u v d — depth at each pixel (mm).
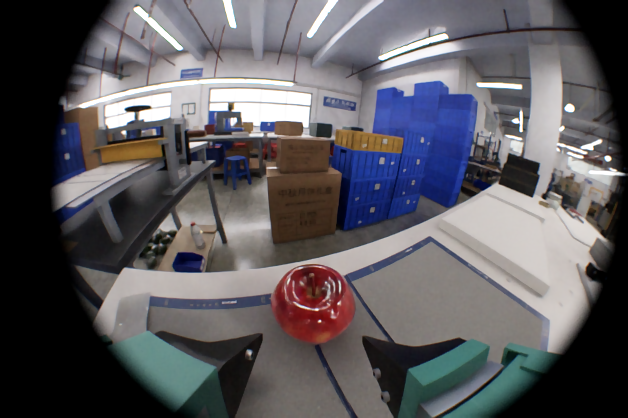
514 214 338
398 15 2024
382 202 1631
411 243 270
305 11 2197
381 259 229
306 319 78
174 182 413
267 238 1246
